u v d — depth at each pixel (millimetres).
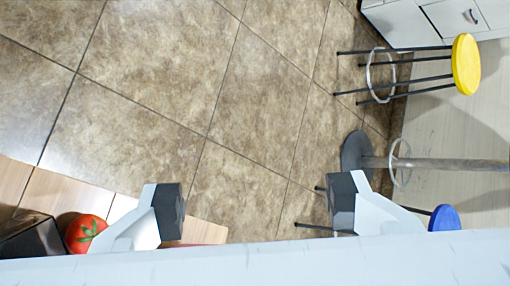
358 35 2922
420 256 120
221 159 1980
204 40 1932
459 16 2699
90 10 1552
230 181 2016
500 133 2680
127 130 1639
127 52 1652
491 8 2561
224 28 2024
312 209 2473
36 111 1406
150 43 1727
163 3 1780
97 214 627
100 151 1558
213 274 118
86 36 1537
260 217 2155
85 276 120
